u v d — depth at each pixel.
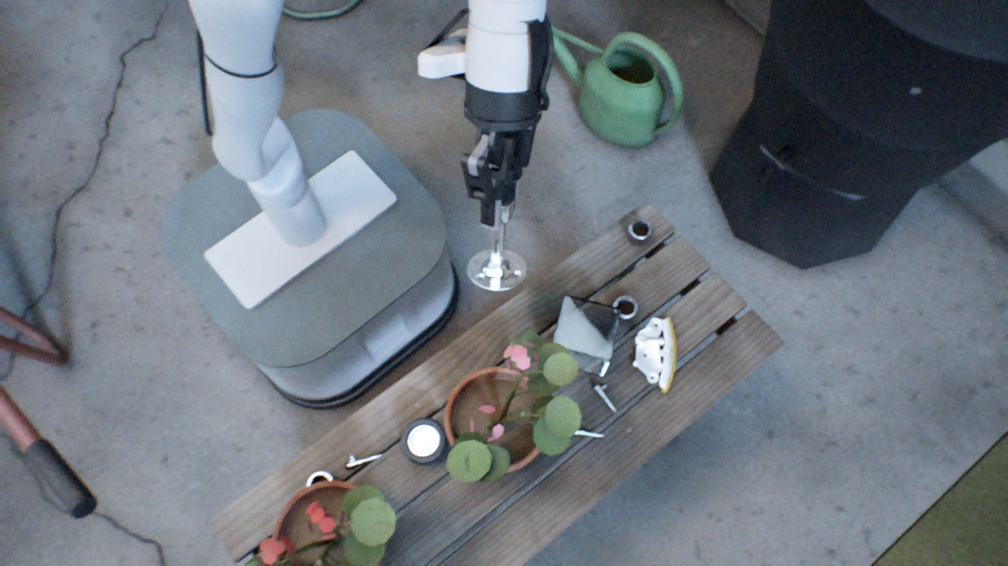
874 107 1.176
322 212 1.389
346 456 0.997
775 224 1.639
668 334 1.055
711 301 1.084
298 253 1.386
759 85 1.439
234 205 1.434
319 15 1.970
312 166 1.468
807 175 1.433
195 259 1.391
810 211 1.552
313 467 0.992
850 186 1.395
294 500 0.864
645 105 1.696
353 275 1.381
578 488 0.983
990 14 0.971
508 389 0.941
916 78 1.093
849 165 1.329
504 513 0.971
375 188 1.439
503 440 0.917
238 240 1.395
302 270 1.376
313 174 1.461
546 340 1.060
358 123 1.506
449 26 0.690
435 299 1.520
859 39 1.106
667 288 1.091
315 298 1.364
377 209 1.422
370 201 1.428
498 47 0.654
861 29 1.092
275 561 0.777
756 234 1.699
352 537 0.728
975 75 1.054
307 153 1.479
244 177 1.132
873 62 1.114
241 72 0.841
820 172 1.396
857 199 1.469
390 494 0.979
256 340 1.333
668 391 1.033
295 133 1.496
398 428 1.012
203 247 1.401
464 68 0.698
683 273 1.100
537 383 0.844
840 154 1.314
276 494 0.978
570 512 0.972
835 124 1.249
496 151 0.718
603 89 1.707
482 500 0.977
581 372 1.407
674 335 1.064
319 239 1.397
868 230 1.619
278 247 1.391
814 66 1.212
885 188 1.379
